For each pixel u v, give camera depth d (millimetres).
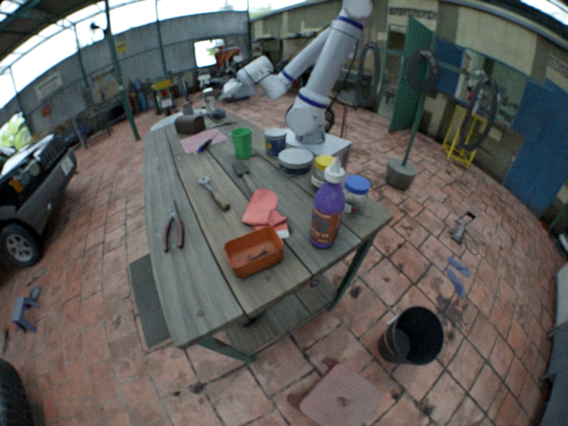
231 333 772
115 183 2008
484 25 872
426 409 569
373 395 527
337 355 859
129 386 644
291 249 429
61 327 748
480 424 360
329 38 588
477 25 972
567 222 928
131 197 1771
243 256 410
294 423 623
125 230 1447
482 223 1466
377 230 480
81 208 1700
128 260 1233
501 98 2823
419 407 590
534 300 784
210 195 557
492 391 482
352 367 808
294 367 827
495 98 647
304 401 535
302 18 3548
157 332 900
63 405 349
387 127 3104
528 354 513
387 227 1449
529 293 849
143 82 4805
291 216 494
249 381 772
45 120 2865
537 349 491
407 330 878
